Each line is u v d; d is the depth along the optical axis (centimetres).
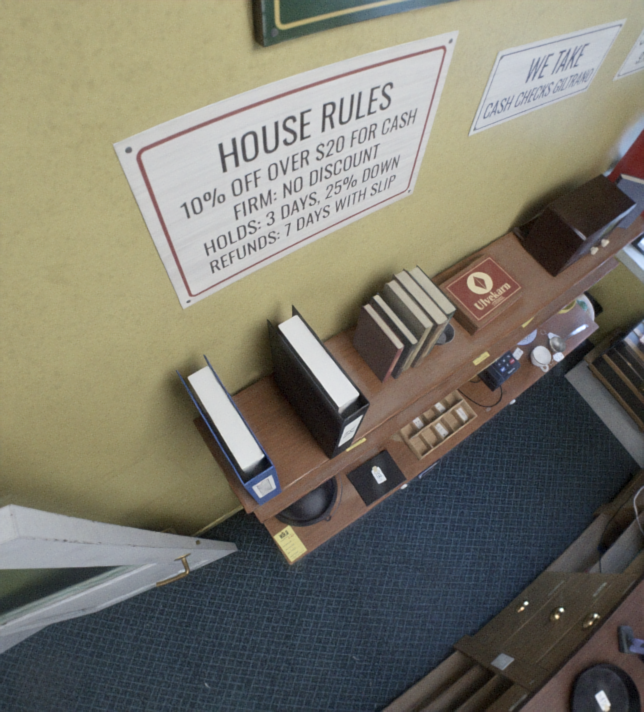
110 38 29.3
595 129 101.0
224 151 45.1
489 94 63.2
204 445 119.3
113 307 54.8
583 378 264.0
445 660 198.5
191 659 204.2
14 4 23.8
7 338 47.2
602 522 227.6
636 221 128.9
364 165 61.2
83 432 74.8
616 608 135.5
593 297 271.9
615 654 128.1
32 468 73.5
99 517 116.2
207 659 204.5
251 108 42.4
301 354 72.6
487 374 176.8
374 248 84.9
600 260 120.5
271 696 197.6
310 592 220.9
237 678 201.0
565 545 231.5
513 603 206.9
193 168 44.6
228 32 34.3
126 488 110.4
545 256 114.9
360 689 199.8
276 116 45.1
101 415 74.1
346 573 225.5
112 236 45.6
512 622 187.9
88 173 37.8
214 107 39.9
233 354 86.0
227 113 41.3
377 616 216.0
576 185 130.3
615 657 127.7
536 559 228.4
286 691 198.9
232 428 66.9
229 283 65.8
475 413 167.1
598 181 110.4
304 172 55.3
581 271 118.2
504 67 59.4
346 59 43.7
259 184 52.4
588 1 56.5
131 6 28.2
